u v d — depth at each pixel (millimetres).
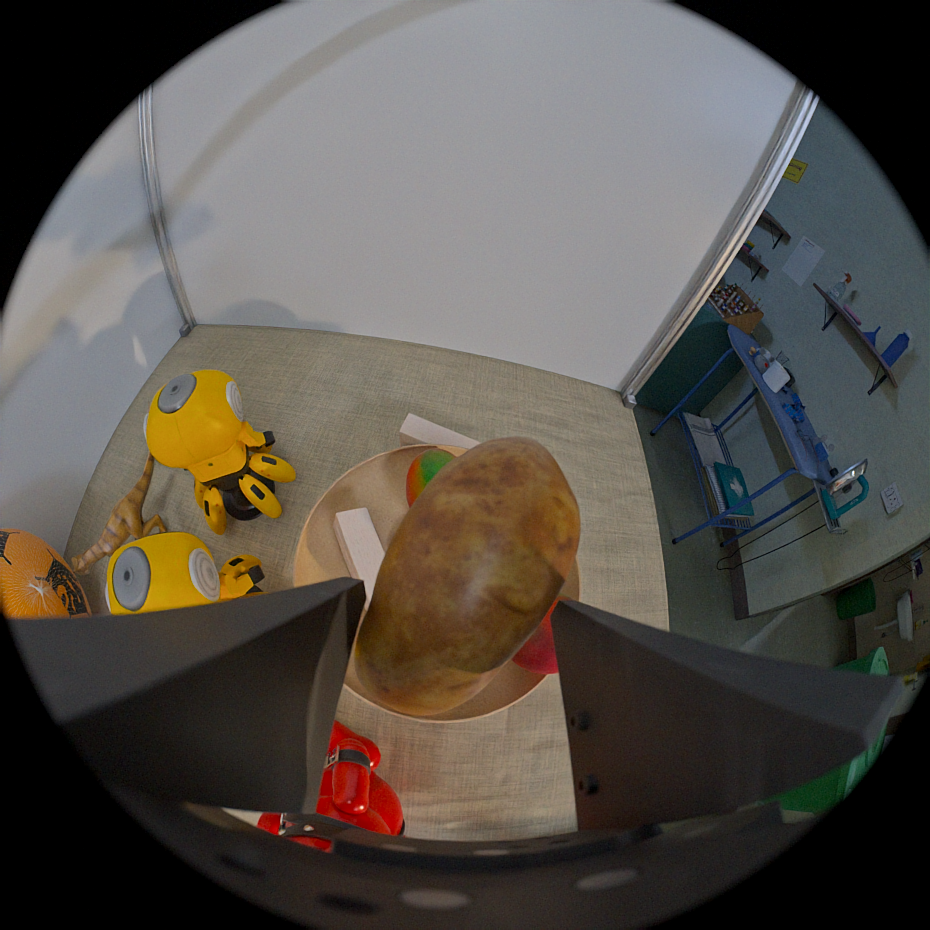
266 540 301
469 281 409
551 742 248
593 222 313
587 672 66
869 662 306
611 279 380
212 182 223
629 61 115
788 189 781
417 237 353
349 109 189
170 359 388
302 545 252
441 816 182
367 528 263
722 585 1322
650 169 233
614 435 497
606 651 60
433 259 381
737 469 1305
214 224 283
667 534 1417
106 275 182
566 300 421
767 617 1258
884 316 453
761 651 1133
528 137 229
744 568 1279
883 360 450
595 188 273
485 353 521
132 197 152
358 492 309
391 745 222
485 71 157
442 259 381
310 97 162
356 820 104
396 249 367
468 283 412
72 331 154
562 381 536
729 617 1226
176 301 368
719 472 1251
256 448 286
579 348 492
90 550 148
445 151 250
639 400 1866
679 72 105
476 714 207
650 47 88
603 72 137
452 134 231
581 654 72
